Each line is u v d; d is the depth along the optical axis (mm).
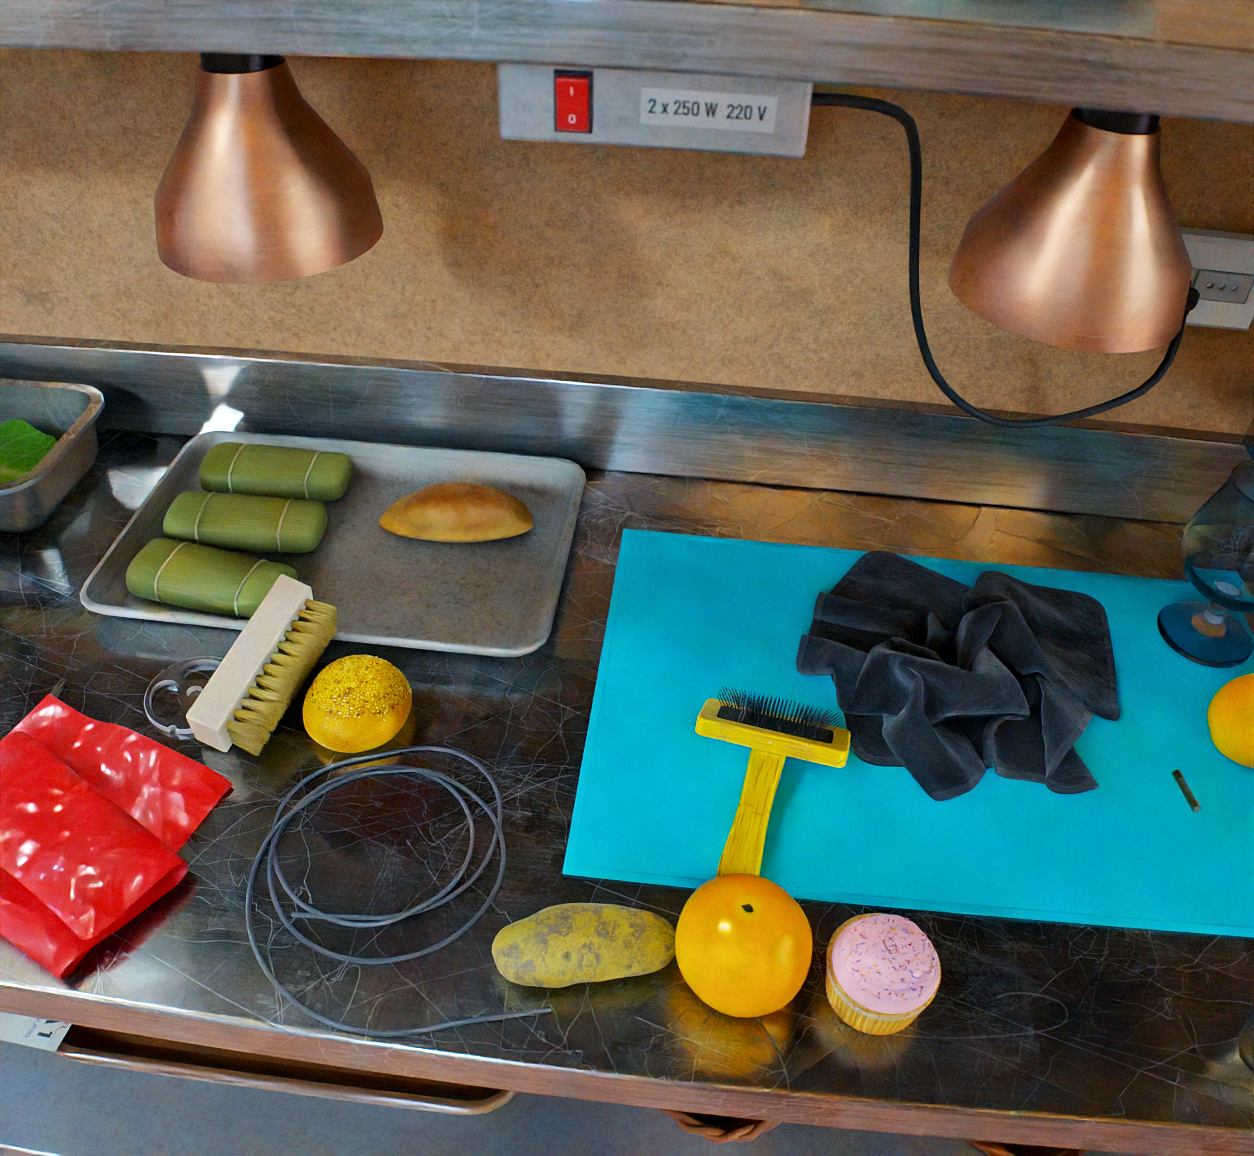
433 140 783
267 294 884
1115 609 825
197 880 620
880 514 911
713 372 890
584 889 627
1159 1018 570
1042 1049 556
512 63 438
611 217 810
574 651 776
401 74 753
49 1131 831
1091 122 533
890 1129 553
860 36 415
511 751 704
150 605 796
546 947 563
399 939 597
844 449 904
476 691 744
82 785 637
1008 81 420
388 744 705
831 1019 568
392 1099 845
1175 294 556
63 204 846
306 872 628
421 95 762
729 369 887
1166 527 912
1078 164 541
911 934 548
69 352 921
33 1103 848
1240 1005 576
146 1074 872
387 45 437
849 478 923
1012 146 740
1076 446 876
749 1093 539
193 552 793
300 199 580
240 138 566
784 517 904
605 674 757
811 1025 565
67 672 742
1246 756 679
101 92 781
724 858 632
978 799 682
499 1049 550
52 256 879
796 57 423
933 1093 538
